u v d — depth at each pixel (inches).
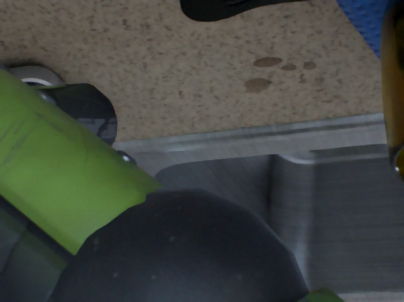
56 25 13.51
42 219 2.02
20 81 2.51
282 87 15.12
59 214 2.02
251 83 15.05
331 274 31.52
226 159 26.82
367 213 31.91
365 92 15.11
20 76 14.53
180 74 14.89
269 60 14.17
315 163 33.62
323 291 2.01
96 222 2.00
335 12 12.59
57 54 14.47
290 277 2.02
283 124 16.67
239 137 17.16
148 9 12.85
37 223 2.02
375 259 31.05
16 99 2.25
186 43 13.79
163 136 17.73
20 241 2.02
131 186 2.07
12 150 2.13
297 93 15.32
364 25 12.80
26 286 1.99
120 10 12.93
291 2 12.40
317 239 32.31
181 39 13.67
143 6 12.77
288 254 2.08
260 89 15.26
